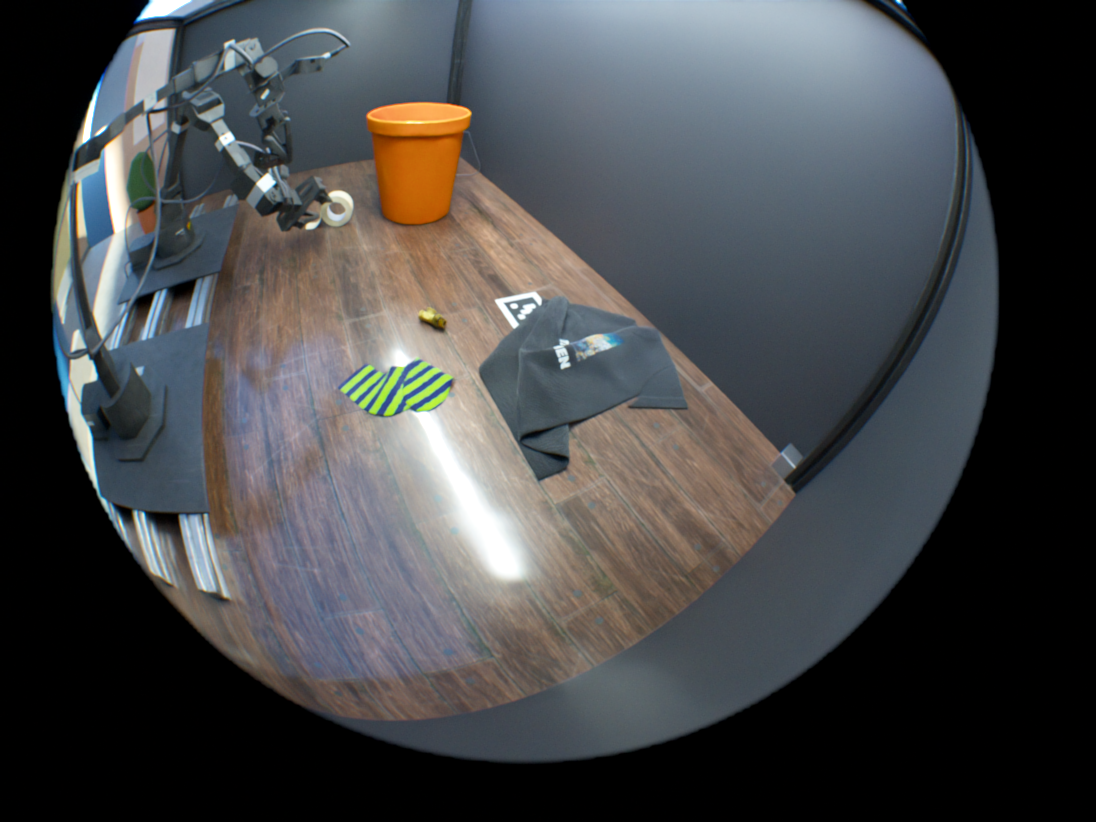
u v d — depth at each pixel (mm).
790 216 456
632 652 237
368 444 473
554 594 337
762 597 161
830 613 57
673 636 217
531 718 124
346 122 1218
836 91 320
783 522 343
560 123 881
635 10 580
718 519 422
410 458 470
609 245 833
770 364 528
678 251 669
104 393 233
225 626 149
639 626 296
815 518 232
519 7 892
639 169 706
